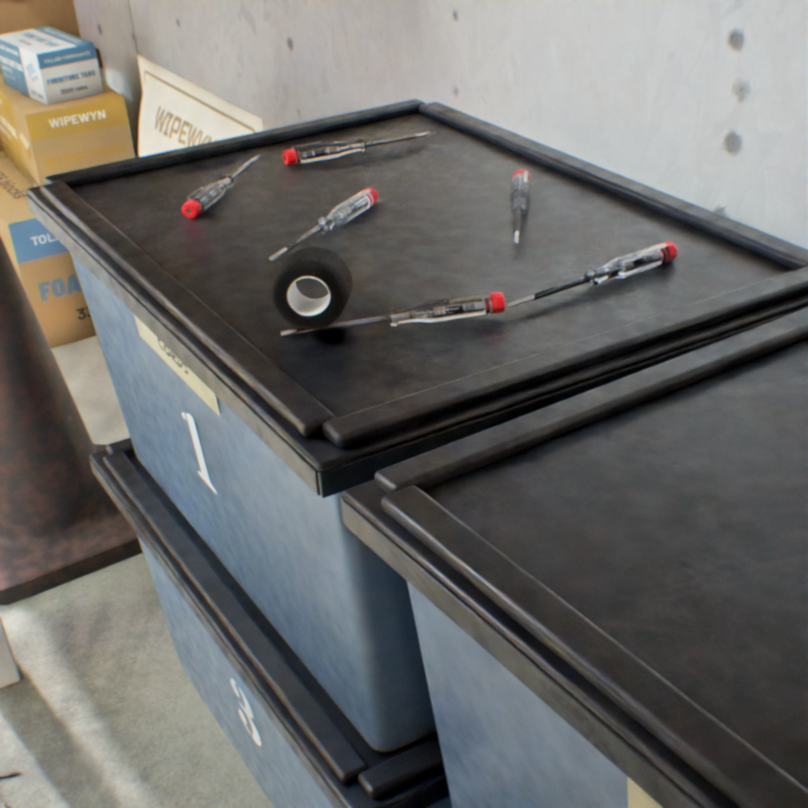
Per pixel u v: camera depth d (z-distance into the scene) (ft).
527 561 1.883
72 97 6.669
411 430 2.242
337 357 2.511
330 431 2.203
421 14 4.494
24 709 4.365
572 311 2.642
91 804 3.965
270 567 2.977
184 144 5.073
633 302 2.665
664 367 2.336
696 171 3.537
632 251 2.909
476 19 4.210
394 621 2.566
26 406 4.829
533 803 2.068
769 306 2.614
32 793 4.019
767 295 2.595
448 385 2.318
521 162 3.511
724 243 2.923
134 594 4.909
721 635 1.713
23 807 3.969
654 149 3.659
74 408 5.051
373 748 2.836
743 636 1.709
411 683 2.709
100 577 5.019
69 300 6.818
